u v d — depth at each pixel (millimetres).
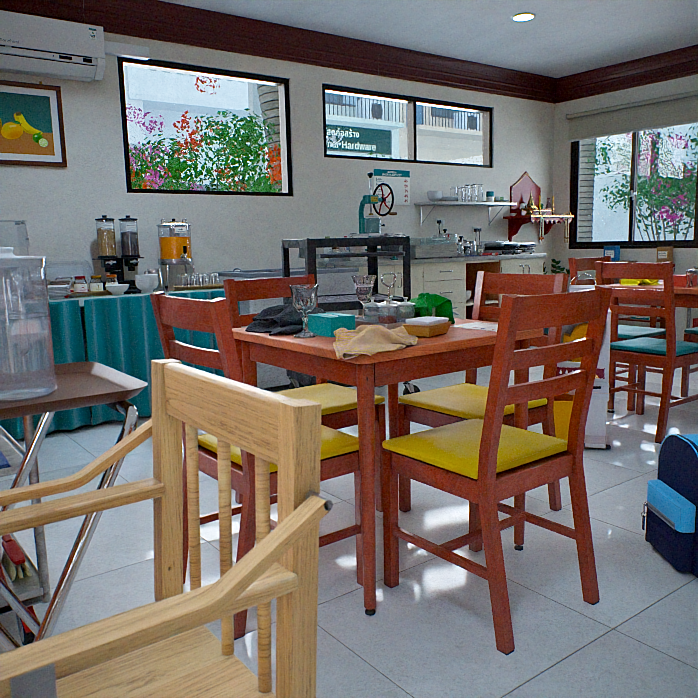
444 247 5755
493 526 1719
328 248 5603
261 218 5326
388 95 5961
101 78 4381
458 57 6212
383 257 6099
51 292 3835
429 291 5663
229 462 806
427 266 5618
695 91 6052
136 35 4590
